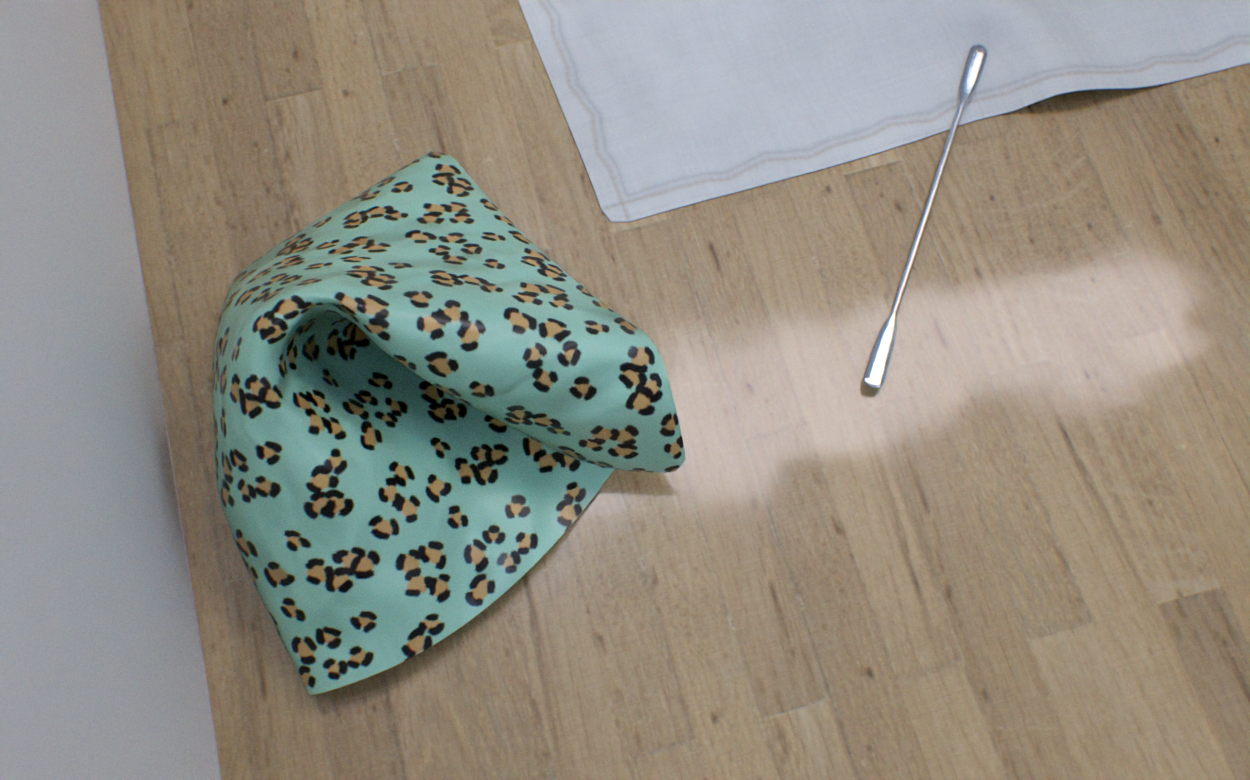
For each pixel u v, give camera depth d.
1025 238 0.445
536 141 0.459
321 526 0.366
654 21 0.477
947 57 0.470
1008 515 0.408
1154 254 0.442
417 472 0.387
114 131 0.454
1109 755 0.381
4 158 0.334
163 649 0.357
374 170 0.455
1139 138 0.459
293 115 0.463
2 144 0.336
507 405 0.374
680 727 0.384
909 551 0.404
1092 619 0.396
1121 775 0.379
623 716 0.385
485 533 0.394
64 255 0.362
